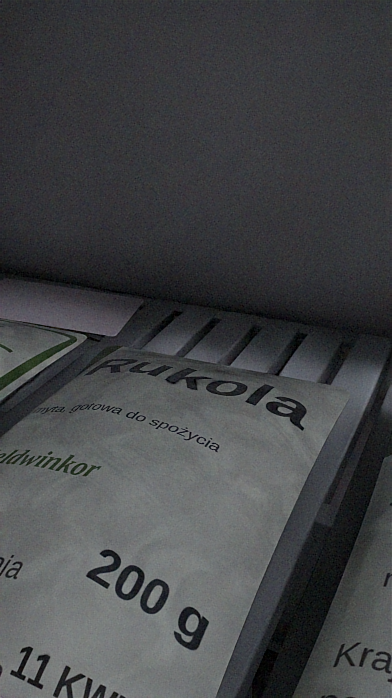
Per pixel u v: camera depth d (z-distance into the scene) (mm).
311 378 439
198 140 506
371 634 205
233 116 484
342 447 370
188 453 283
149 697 199
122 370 358
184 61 482
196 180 522
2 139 593
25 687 202
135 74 505
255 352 475
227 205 519
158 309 550
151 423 299
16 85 560
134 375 345
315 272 511
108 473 265
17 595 224
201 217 535
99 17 497
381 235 474
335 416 348
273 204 501
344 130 452
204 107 491
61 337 438
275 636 735
